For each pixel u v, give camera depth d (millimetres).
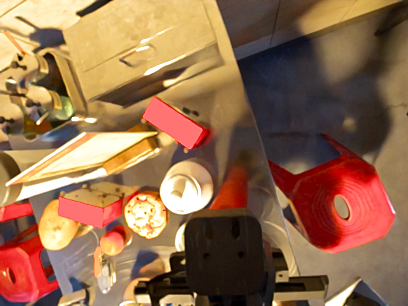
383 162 1055
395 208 1063
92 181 519
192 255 132
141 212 471
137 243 511
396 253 1081
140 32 391
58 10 433
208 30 368
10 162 357
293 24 834
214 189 462
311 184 707
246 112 434
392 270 1091
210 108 447
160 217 469
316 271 1167
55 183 458
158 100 387
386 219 671
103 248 488
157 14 382
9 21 418
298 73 1093
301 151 1126
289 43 1030
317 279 195
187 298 194
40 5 407
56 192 544
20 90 529
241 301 157
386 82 1020
